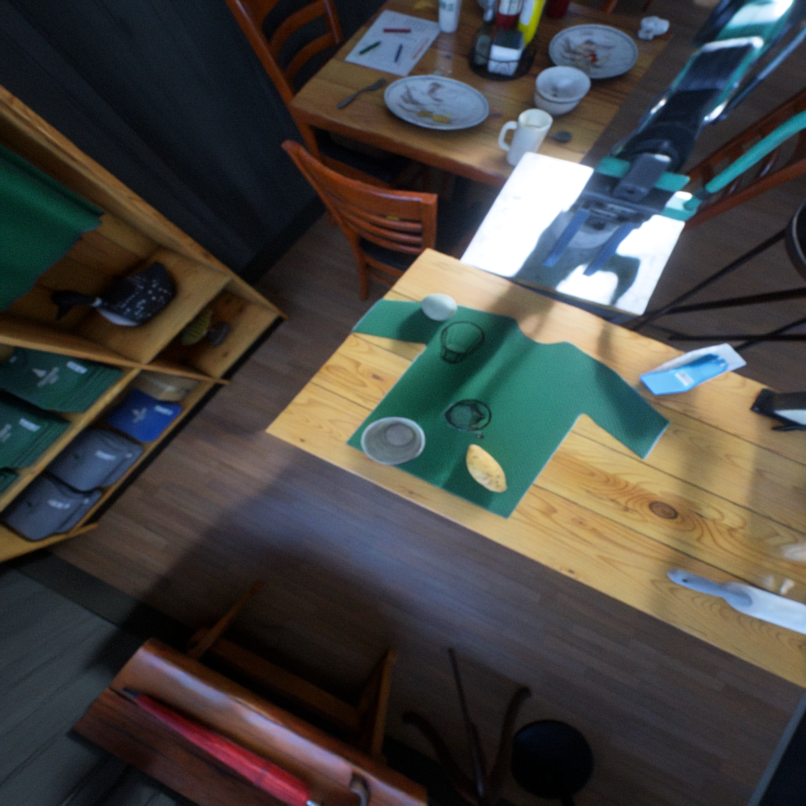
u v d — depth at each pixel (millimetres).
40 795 689
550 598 1226
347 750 780
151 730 768
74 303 767
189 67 777
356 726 951
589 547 445
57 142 503
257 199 1184
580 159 710
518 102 739
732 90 193
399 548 1259
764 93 1667
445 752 990
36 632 978
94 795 722
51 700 844
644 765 1126
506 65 726
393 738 1140
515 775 1106
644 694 1166
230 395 1373
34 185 539
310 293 1461
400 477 463
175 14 699
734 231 1517
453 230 991
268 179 1166
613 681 1173
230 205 1110
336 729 1084
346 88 747
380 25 781
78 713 843
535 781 1091
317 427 477
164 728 769
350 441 471
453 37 775
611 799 1108
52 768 733
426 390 485
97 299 810
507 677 1177
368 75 754
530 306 512
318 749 760
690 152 203
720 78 187
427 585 1234
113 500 1275
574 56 745
